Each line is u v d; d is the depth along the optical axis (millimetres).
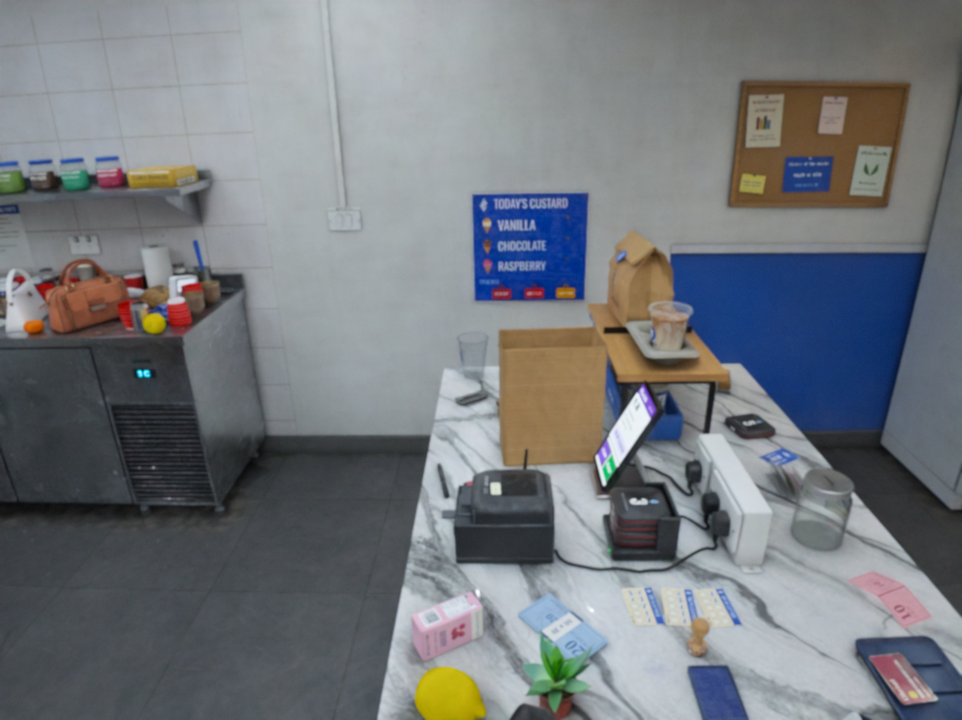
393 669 941
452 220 2822
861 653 925
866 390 3106
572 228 2818
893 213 2768
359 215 2811
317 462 3202
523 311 2980
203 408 2550
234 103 2644
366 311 2994
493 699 890
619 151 2695
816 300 2932
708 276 2898
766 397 1761
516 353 1354
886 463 3074
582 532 1235
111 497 2662
